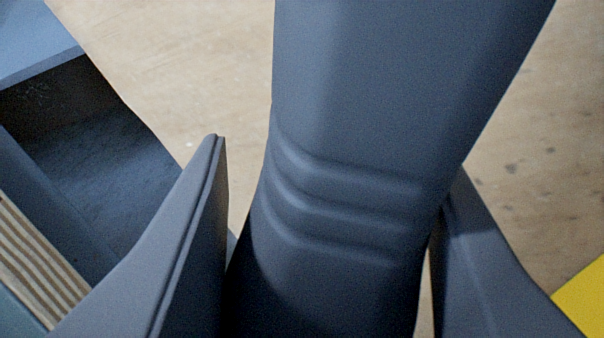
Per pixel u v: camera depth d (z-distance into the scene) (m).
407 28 0.081
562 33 0.210
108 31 0.262
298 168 0.093
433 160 0.088
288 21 0.087
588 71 0.214
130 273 0.092
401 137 0.088
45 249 0.482
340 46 0.083
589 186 0.235
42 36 1.071
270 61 0.247
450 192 0.102
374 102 0.086
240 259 0.110
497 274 0.088
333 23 0.082
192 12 0.246
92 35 0.265
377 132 0.088
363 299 0.100
